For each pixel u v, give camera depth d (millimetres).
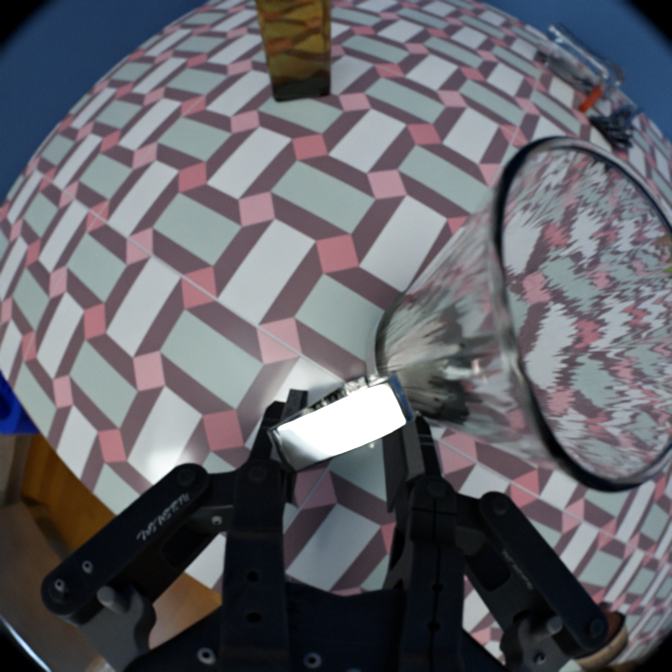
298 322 178
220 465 167
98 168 193
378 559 160
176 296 179
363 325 178
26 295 178
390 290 181
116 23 164
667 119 197
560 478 167
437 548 57
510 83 212
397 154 194
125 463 165
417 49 215
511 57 221
